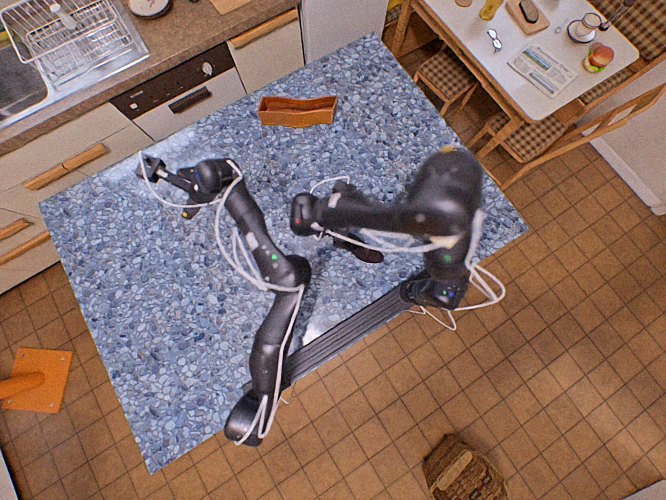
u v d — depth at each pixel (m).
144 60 0.971
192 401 0.896
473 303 1.661
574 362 1.592
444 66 1.463
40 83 1.124
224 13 1.008
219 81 1.191
